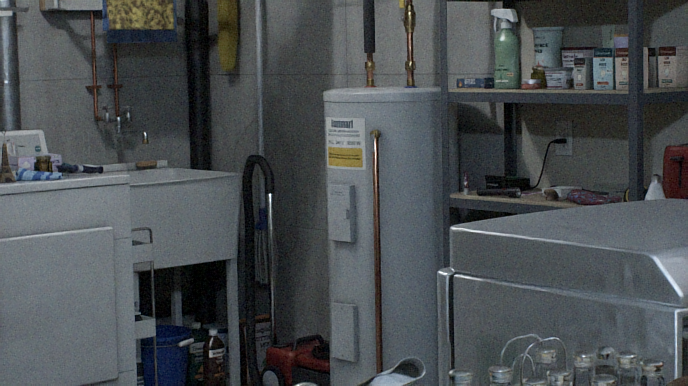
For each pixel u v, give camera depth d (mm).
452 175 4803
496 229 2853
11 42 5423
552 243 2684
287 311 5869
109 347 4927
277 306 5915
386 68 5310
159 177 5914
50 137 5681
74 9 5646
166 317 6100
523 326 2741
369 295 4743
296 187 5760
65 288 4799
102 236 4882
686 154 3974
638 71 4049
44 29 5634
